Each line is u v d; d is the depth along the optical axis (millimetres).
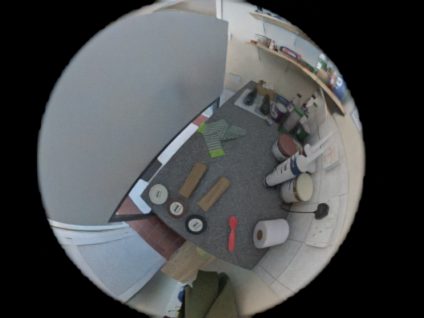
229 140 469
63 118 65
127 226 1007
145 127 366
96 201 273
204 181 401
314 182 251
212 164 426
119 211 1141
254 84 715
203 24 155
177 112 472
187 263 552
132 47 113
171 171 421
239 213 345
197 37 213
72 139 120
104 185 299
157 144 489
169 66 262
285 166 253
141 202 996
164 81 297
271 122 496
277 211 330
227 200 368
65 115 69
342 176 91
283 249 196
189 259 570
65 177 114
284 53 265
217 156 435
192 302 85
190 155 446
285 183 347
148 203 369
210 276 249
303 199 228
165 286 410
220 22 165
